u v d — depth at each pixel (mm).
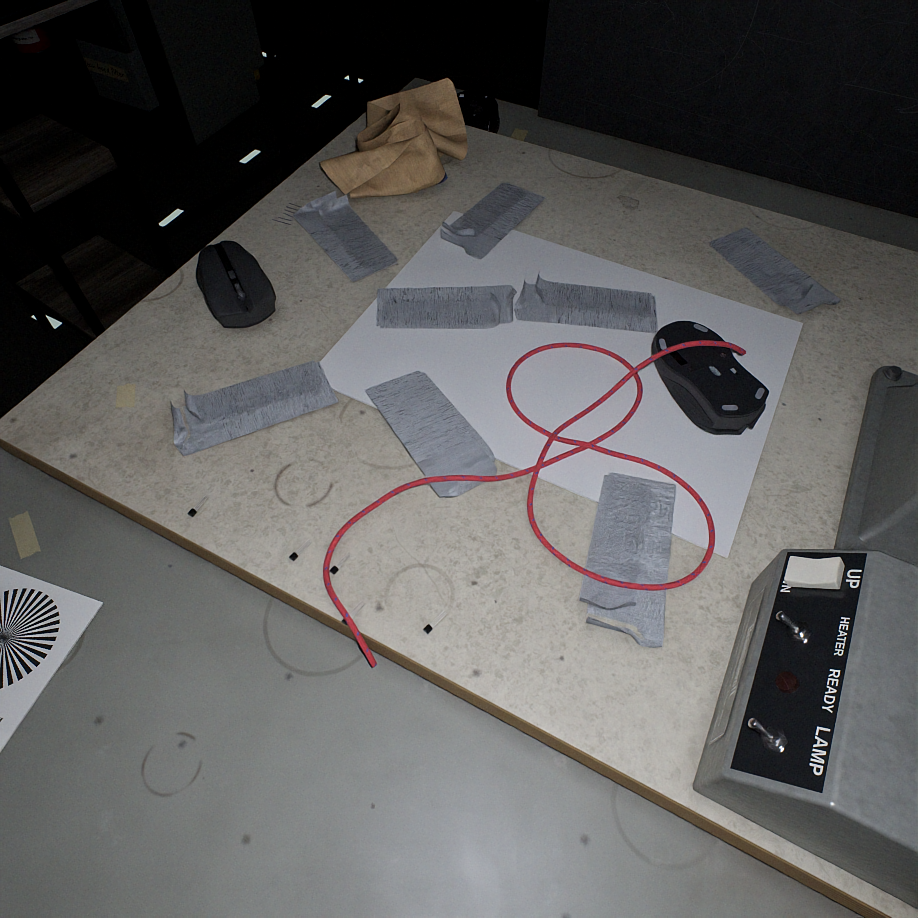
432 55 2587
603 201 702
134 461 505
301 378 551
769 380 553
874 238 722
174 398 541
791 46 679
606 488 489
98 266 1580
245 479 496
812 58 679
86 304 1360
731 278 631
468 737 423
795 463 507
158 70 1980
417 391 537
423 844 389
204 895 374
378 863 383
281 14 2795
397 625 431
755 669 363
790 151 754
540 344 576
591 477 496
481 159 747
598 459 505
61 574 487
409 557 459
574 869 382
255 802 401
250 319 578
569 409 534
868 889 348
